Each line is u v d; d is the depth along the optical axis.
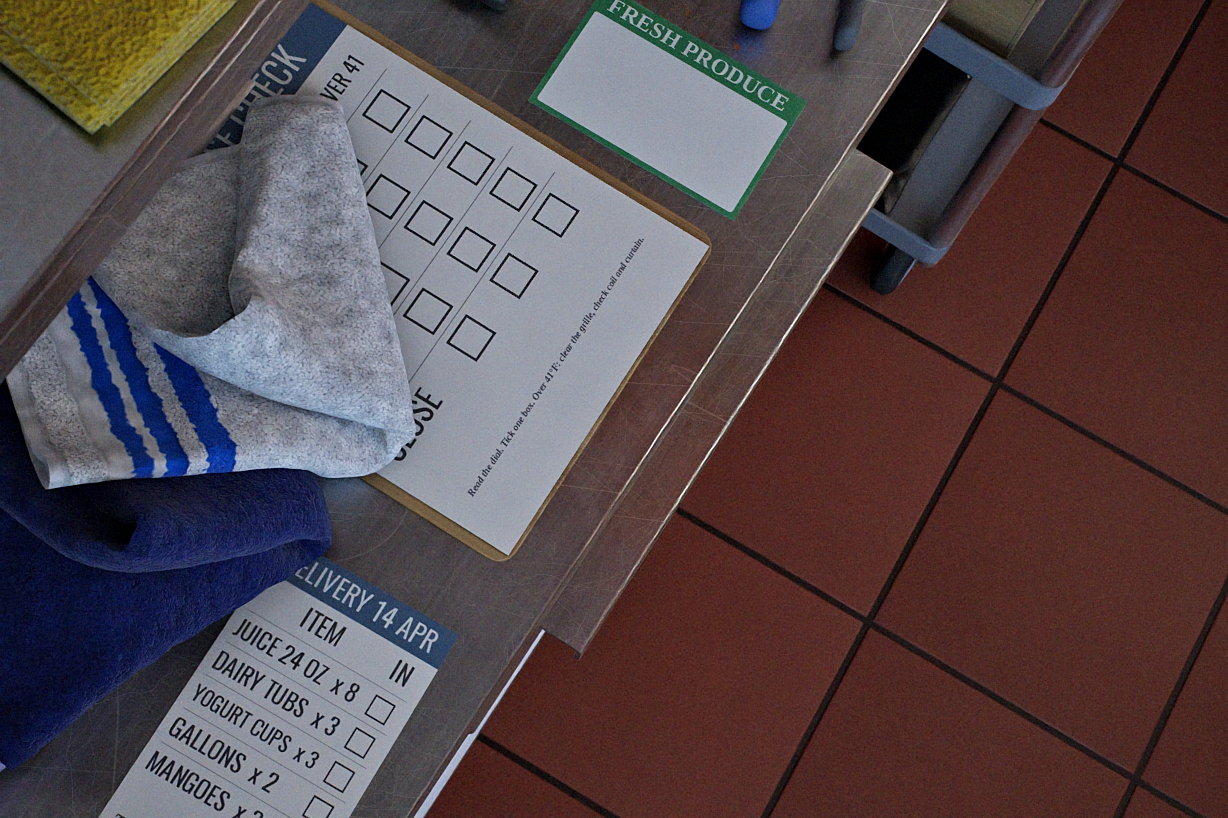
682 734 1.850
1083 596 1.931
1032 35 1.554
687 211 1.047
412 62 1.055
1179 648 1.924
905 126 1.902
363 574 0.968
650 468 1.052
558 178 1.041
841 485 1.943
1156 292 2.042
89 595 0.876
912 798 1.853
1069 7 1.565
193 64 0.608
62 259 0.591
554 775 1.826
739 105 1.068
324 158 1.000
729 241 1.044
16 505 0.868
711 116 1.065
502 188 1.036
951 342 2.003
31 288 0.583
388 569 0.970
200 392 0.921
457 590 0.970
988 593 1.923
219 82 0.622
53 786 0.923
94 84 0.586
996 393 1.990
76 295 0.939
